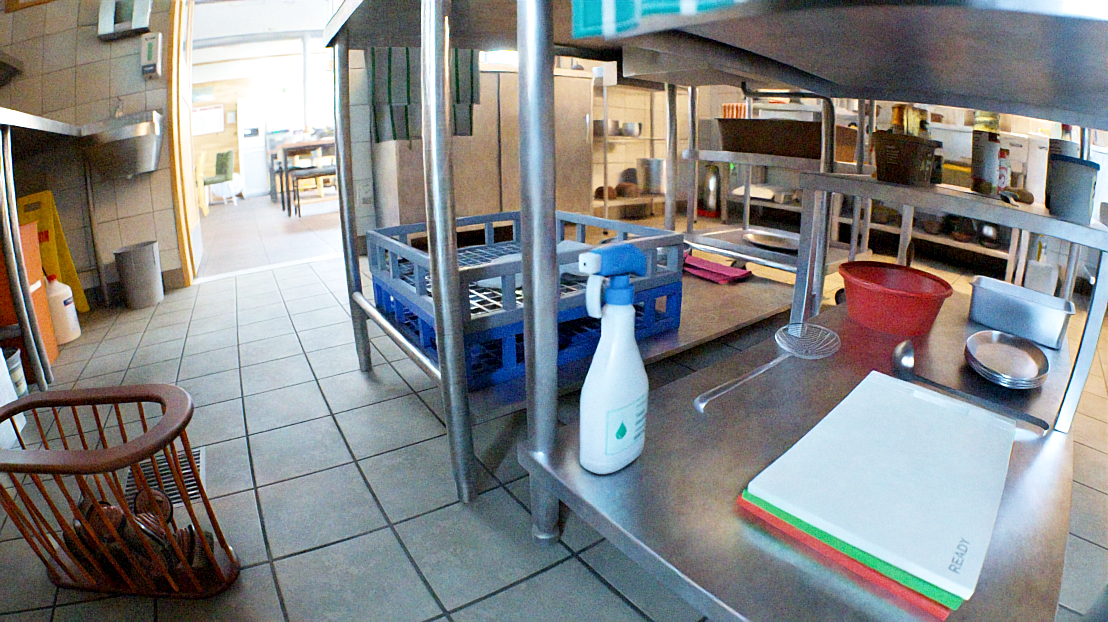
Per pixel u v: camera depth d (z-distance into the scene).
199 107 6.925
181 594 0.476
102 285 1.733
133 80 1.643
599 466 0.559
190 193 2.463
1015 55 0.274
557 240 1.333
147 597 0.459
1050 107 0.412
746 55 0.570
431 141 0.587
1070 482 0.386
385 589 0.570
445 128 0.587
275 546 0.619
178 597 0.474
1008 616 0.258
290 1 4.813
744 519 0.472
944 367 0.764
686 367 1.228
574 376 0.840
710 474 0.553
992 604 0.279
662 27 0.388
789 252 1.584
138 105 1.697
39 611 0.350
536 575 0.610
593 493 0.533
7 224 0.804
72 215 1.609
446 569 0.616
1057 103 0.374
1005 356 0.740
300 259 2.530
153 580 0.481
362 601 0.545
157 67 1.639
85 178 1.572
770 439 0.613
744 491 0.486
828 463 0.492
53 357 1.146
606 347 0.541
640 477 0.557
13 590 0.357
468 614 0.541
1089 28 0.157
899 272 1.092
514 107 2.442
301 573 0.576
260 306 1.743
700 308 1.164
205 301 1.818
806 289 0.915
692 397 0.737
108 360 1.204
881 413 0.579
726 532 0.456
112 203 1.736
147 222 1.874
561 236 1.319
